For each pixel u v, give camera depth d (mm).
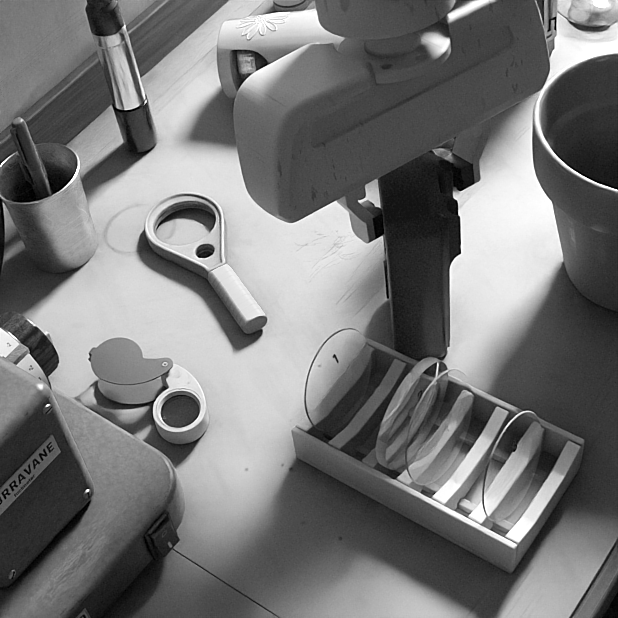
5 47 875
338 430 678
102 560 618
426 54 566
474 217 772
